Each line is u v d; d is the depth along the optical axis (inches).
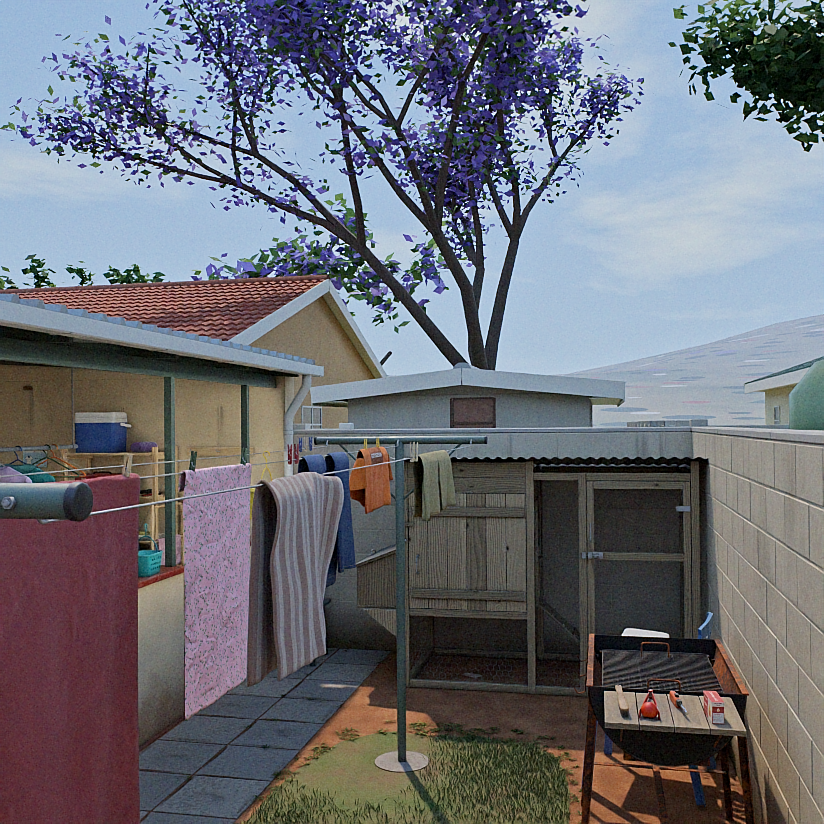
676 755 132.60
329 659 274.68
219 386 297.79
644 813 164.94
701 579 244.13
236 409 296.45
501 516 239.30
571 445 273.17
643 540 268.46
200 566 95.94
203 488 96.43
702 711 124.23
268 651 74.45
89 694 74.00
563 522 273.57
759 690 155.09
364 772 185.23
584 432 272.58
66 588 71.64
